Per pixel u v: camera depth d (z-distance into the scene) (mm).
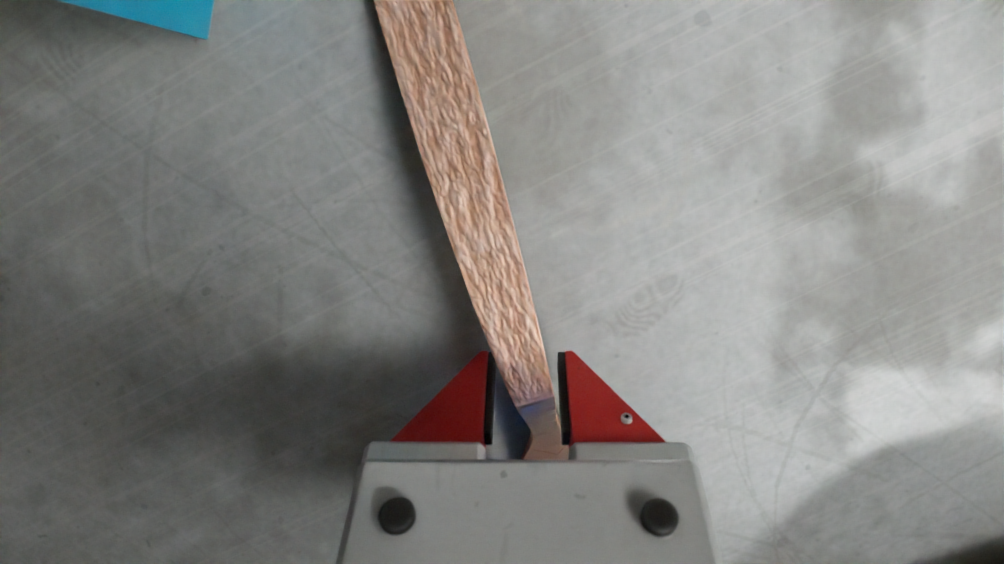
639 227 154
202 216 152
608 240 155
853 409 171
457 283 158
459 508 94
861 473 177
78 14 138
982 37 141
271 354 164
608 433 131
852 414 171
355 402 169
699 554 87
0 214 152
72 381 166
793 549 185
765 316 162
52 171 149
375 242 155
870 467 177
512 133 147
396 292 159
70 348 163
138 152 147
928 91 145
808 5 139
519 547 89
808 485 178
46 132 146
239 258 156
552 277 158
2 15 138
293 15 138
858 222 154
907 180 151
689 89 144
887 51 142
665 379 167
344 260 156
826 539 184
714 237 155
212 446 173
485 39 140
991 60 142
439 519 92
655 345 164
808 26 140
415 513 93
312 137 147
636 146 148
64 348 163
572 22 140
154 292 158
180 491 177
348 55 141
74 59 141
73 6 137
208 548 184
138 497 178
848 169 150
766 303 161
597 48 141
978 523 183
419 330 162
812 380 168
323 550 184
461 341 163
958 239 156
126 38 140
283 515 180
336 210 152
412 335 163
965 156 149
